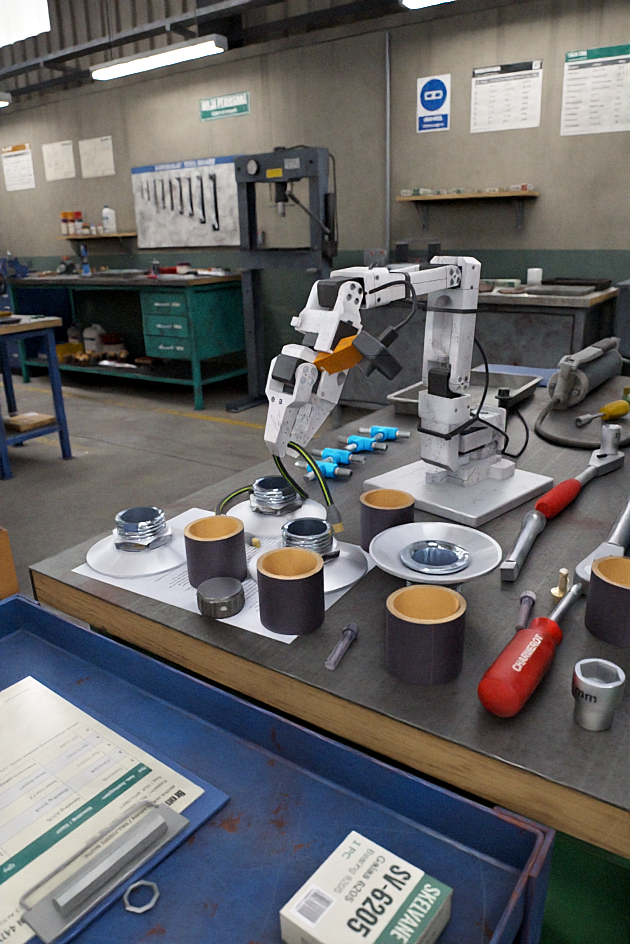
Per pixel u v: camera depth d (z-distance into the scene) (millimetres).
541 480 807
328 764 441
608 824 374
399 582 609
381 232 4355
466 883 371
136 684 546
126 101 5232
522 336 3375
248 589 604
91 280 4974
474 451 817
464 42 3725
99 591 608
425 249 4222
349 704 462
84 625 2151
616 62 3343
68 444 3792
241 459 3711
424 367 765
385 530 617
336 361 617
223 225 5032
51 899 359
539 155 3687
